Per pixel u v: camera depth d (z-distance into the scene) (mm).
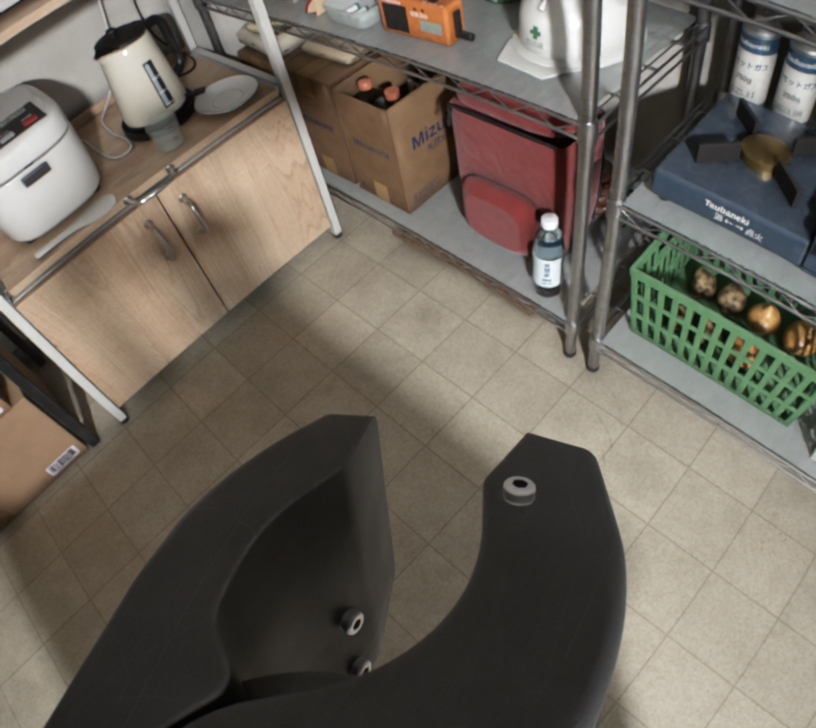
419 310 1504
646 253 1081
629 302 1414
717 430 1202
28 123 1011
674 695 949
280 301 1600
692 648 987
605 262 1038
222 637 88
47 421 1309
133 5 1340
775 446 1142
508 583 90
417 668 78
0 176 994
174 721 73
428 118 1371
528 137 1093
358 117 1365
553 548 98
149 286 1319
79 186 1126
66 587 1247
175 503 1323
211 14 1504
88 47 1320
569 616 84
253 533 103
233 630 94
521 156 1141
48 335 1186
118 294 1268
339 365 1454
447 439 1302
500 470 120
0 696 1121
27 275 1087
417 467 1278
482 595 88
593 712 71
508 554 96
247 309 1605
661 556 1088
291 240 1570
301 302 1585
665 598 1045
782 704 899
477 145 1214
